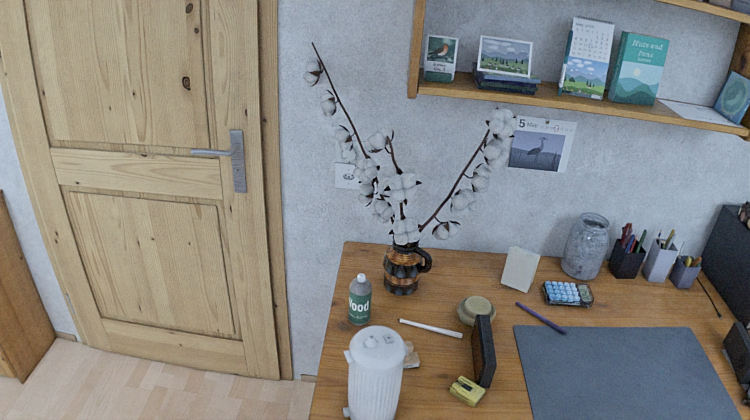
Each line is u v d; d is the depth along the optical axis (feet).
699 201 4.575
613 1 3.705
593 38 3.590
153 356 6.144
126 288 5.550
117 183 4.791
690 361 3.556
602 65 3.631
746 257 4.004
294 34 4.049
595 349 3.714
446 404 3.230
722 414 3.034
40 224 5.226
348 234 5.027
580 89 3.725
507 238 4.936
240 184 4.675
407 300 4.203
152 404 5.587
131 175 4.731
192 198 4.861
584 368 3.530
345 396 3.249
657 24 3.755
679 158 4.359
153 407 5.549
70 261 5.407
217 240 5.071
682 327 3.937
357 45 4.070
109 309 5.773
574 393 3.308
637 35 3.460
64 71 4.201
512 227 4.867
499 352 3.693
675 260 4.514
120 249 5.247
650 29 3.785
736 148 4.246
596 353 3.674
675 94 4.048
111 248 5.252
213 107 4.355
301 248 5.154
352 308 3.816
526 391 3.343
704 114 3.743
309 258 5.213
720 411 3.062
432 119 4.360
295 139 4.538
